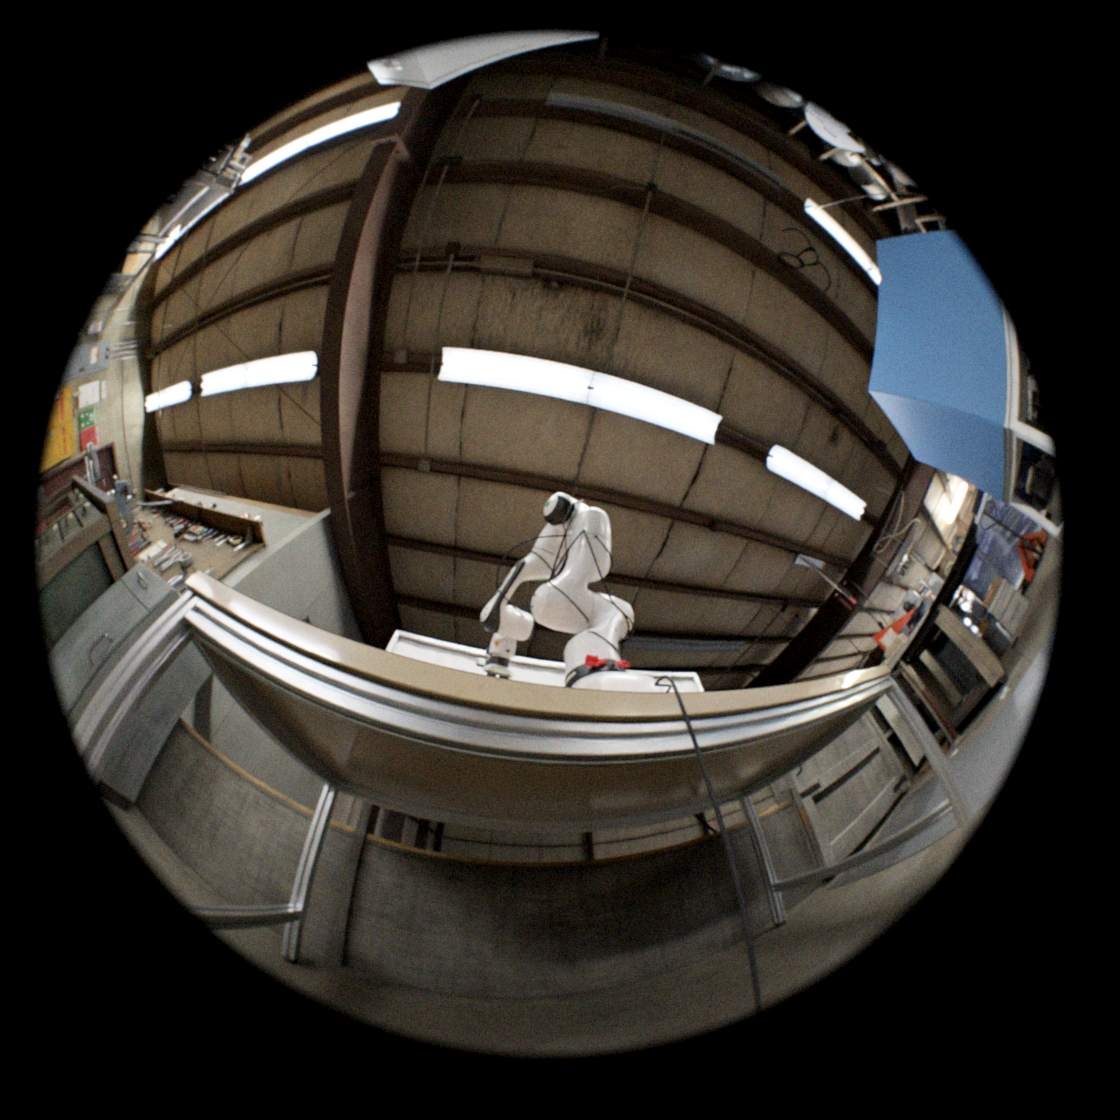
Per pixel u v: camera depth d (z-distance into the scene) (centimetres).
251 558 127.2
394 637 115.4
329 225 100.5
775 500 268.4
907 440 83.0
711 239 128.0
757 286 145.7
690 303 158.7
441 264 154.2
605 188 108.4
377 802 52.5
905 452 201.8
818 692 31.6
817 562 299.4
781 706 29.9
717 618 379.1
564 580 64.2
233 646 17.3
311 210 82.1
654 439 240.3
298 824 40.0
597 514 75.3
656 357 198.4
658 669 455.4
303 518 186.8
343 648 23.4
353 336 145.4
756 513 280.0
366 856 42.3
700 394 215.1
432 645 121.5
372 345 173.3
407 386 211.1
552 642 396.8
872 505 263.4
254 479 245.1
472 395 220.6
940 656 90.2
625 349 197.2
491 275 162.4
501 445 245.5
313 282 138.4
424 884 40.7
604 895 45.6
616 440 243.2
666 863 55.5
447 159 75.0
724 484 259.8
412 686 22.9
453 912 34.2
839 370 172.7
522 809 51.3
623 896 44.8
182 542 101.3
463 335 188.8
